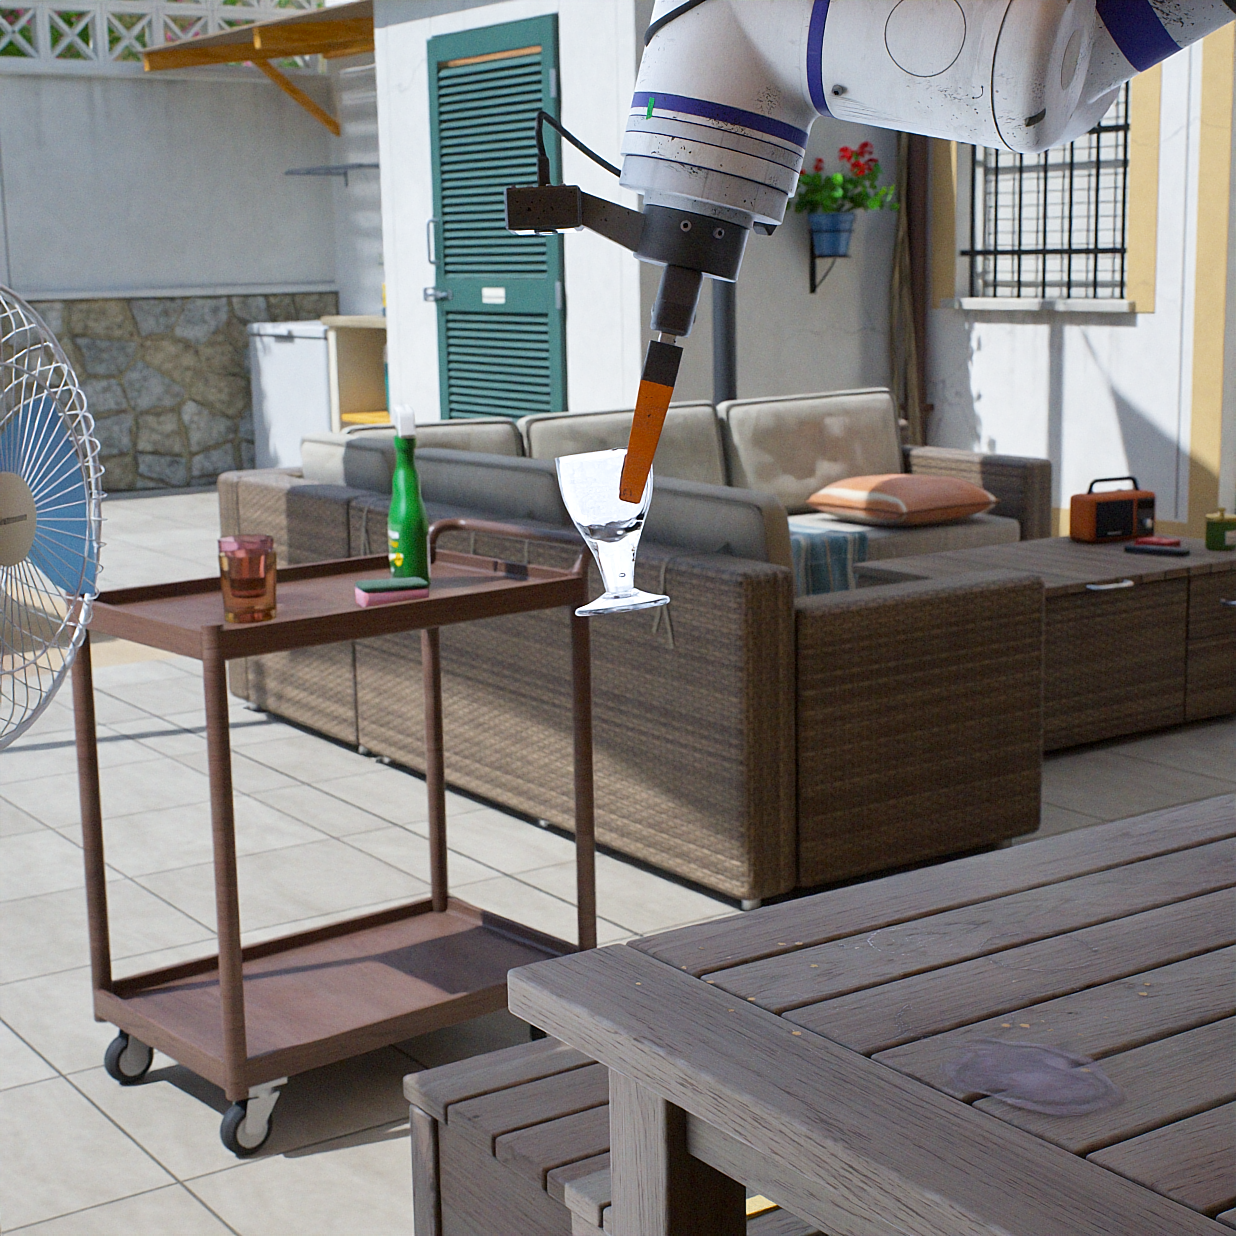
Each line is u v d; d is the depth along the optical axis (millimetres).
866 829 3886
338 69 11068
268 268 11149
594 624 4051
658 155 1119
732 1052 1190
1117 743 5026
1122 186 6744
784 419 6261
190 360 10936
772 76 1108
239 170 10983
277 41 9457
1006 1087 1133
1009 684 4047
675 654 3834
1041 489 6186
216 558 8397
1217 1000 1259
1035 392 7135
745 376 7237
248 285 11098
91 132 10513
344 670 4994
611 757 4056
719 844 3788
